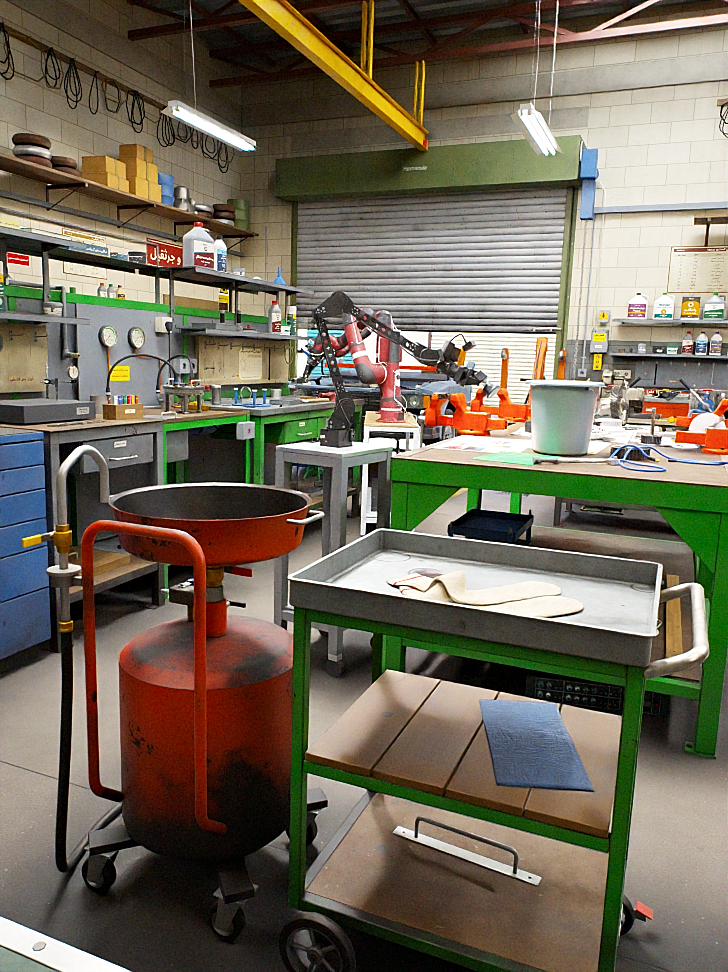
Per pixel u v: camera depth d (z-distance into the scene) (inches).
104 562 131.00
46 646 118.56
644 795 83.22
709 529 88.20
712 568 88.68
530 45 286.93
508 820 48.83
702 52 288.58
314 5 260.97
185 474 184.12
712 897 67.51
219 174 355.51
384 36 327.57
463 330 335.08
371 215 345.58
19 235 122.59
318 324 108.57
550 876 59.71
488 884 58.57
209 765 59.14
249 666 60.32
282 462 111.12
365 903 56.09
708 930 63.53
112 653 117.27
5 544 104.89
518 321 326.84
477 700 63.47
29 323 136.36
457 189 322.91
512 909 55.97
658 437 129.73
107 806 78.00
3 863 68.90
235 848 61.01
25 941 15.42
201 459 190.02
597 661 45.11
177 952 59.36
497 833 64.94
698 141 293.36
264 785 61.59
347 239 352.27
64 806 61.26
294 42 213.24
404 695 63.96
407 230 340.46
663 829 77.21
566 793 50.15
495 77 319.00
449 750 55.18
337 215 352.07
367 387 287.77
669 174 298.88
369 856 61.39
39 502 109.83
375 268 348.48
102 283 284.09
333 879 58.55
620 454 108.02
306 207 357.65
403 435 262.83
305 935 61.53
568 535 170.01
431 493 100.93
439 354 112.37
